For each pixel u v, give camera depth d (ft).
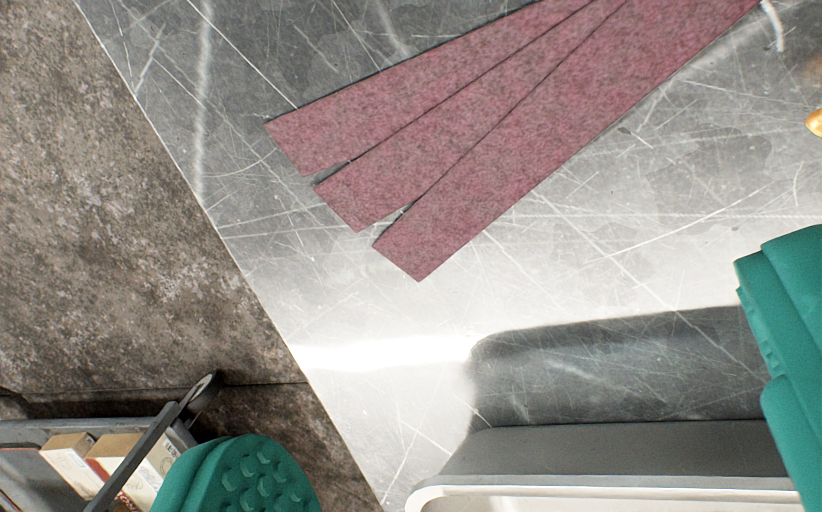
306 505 0.390
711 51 0.572
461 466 0.846
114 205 5.343
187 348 6.079
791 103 0.576
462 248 0.763
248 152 0.782
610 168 0.656
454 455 0.880
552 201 0.694
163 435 5.820
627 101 0.610
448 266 0.783
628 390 0.802
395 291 0.831
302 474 0.399
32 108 5.038
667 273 0.700
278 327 0.935
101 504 5.038
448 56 0.641
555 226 0.710
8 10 4.611
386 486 1.062
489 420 0.906
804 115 0.578
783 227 0.636
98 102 4.811
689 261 0.685
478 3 0.608
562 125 0.640
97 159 5.122
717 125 0.603
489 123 0.664
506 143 0.668
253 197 0.818
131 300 5.942
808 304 0.248
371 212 0.770
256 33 0.694
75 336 6.504
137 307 5.971
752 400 0.755
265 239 0.850
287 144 0.756
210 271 5.426
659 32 0.570
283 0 0.665
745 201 0.633
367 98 0.692
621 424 0.819
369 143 0.722
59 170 5.314
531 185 0.686
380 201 0.757
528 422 0.885
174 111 0.783
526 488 0.766
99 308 6.146
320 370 0.958
